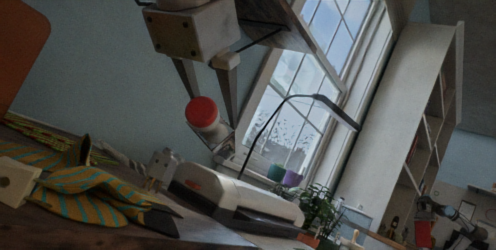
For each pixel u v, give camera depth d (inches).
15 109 23.54
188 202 21.54
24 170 8.39
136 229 10.99
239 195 22.03
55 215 9.08
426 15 98.85
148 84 31.40
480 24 96.06
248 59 41.61
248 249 16.05
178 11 12.71
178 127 35.74
